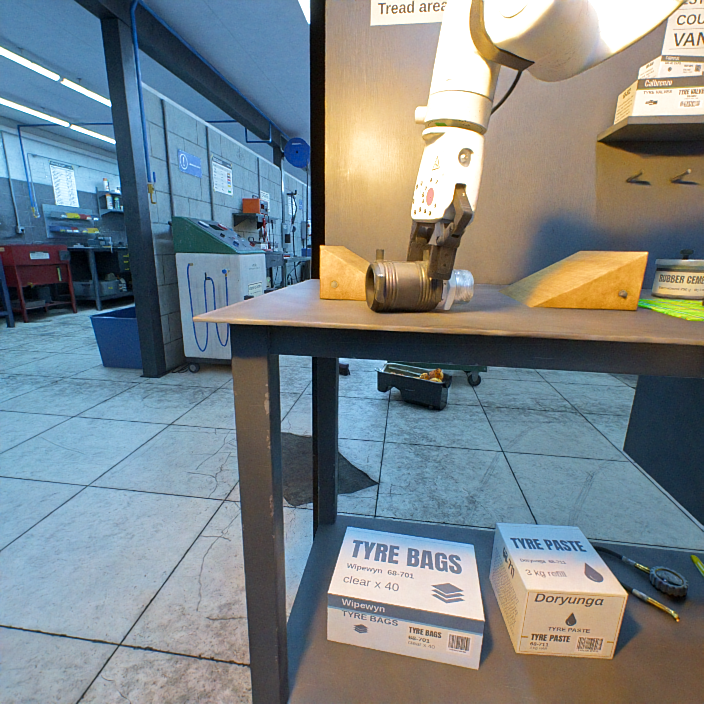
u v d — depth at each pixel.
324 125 0.946
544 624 0.775
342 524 1.157
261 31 2.911
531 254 0.956
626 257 0.596
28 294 5.498
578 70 0.438
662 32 0.816
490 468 1.845
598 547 1.068
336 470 1.137
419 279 0.504
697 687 0.742
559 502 1.605
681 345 0.436
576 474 1.810
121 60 2.462
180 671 0.943
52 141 5.703
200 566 1.251
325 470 1.115
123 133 2.572
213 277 2.882
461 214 0.437
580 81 0.856
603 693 0.728
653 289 0.792
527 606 0.767
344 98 0.925
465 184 0.456
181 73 3.176
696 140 0.854
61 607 1.101
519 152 0.905
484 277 0.984
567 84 0.860
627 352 0.445
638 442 0.931
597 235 0.927
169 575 1.215
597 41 0.420
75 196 6.181
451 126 0.477
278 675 0.640
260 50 3.196
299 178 9.227
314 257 1.028
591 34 0.410
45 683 0.911
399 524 1.162
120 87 2.503
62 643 1.003
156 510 1.508
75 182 6.178
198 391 2.733
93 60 3.432
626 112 0.796
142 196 2.714
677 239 0.907
